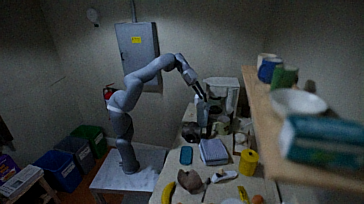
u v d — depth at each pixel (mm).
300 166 322
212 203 722
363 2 364
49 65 1737
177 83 1637
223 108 1465
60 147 1903
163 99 1772
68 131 2042
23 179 1336
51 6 1559
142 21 1425
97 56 1710
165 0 1301
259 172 911
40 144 1710
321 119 332
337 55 441
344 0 426
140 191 1014
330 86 460
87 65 1798
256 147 1081
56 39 1731
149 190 1014
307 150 313
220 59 1423
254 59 1356
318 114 391
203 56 1446
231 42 1336
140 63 1520
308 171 311
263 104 541
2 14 1306
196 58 1470
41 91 1679
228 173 881
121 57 1499
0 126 1287
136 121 2030
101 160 2135
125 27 1387
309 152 314
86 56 1743
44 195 1546
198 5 1263
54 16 1603
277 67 544
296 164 327
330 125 314
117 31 1423
